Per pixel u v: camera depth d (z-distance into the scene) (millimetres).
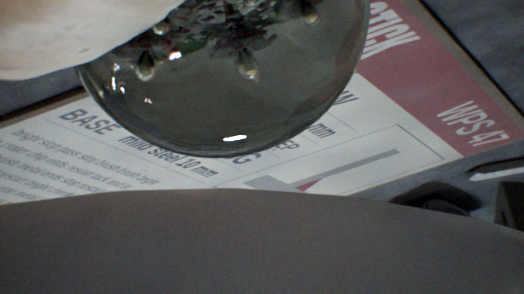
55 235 65
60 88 520
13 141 555
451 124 697
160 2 211
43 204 70
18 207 70
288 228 65
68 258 62
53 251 63
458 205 903
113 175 634
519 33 595
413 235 66
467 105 672
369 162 728
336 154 697
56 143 571
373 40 548
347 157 707
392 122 667
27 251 64
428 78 614
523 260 66
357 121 650
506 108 696
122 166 624
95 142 582
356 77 587
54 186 627
